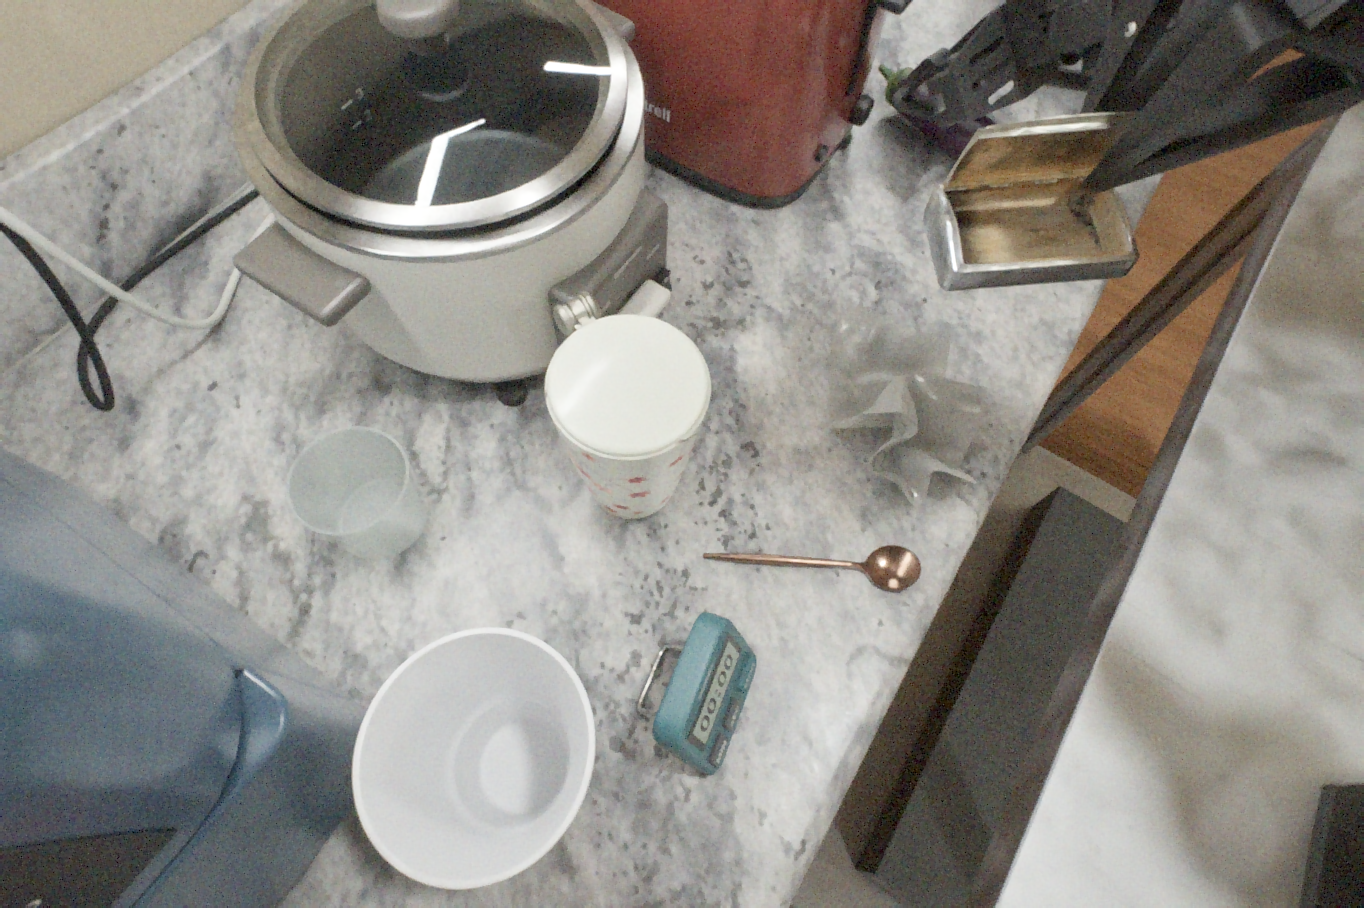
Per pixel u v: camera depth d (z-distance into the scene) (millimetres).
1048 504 1253
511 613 479
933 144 663
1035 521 1266
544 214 406
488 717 421
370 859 421
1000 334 581
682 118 583
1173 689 523
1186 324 1710
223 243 594
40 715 198
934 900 1001
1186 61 254
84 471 512
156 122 534
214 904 321
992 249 331
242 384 543
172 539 494
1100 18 498
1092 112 298
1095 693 521
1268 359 640
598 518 507
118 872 248
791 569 497
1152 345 1683
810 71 513
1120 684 524
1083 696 520
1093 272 312
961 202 336
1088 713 515
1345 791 494
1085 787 495
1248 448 604
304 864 387
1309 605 552
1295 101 256
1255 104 263
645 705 458
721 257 605
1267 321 657
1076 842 482
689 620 480
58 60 492
